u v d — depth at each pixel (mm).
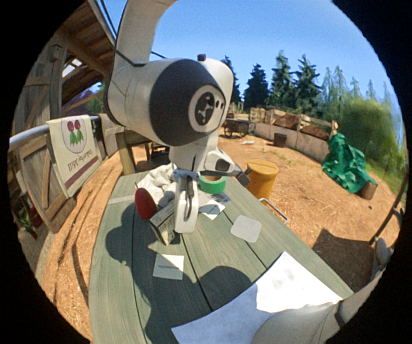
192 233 299
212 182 442
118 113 100
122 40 61
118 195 422
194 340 55
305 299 82
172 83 68
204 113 102
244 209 377
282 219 955
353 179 1080
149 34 80
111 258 183
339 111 6302
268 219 327
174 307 121
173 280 177
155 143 2962
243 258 226
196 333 70
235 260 224
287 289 123
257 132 4672
